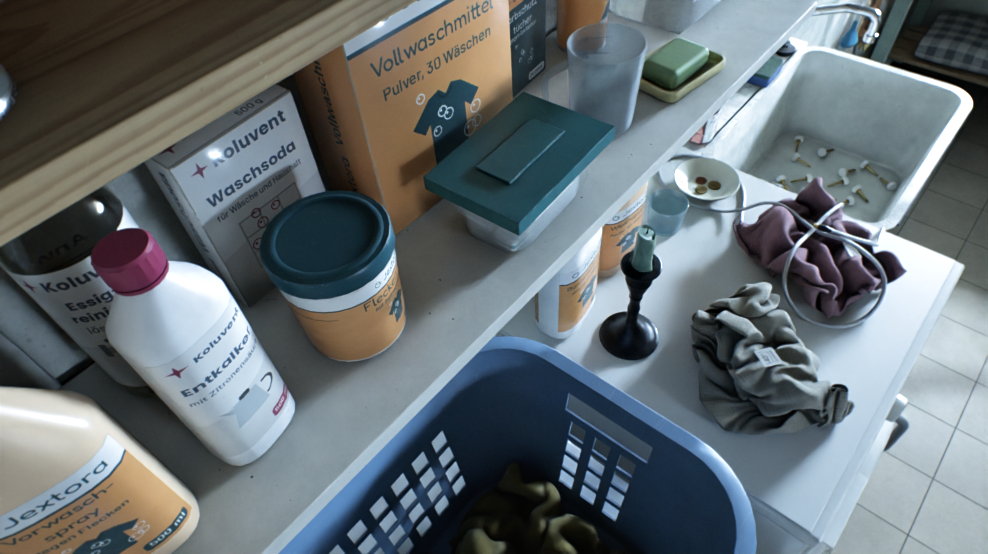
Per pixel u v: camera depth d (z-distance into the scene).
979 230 2.374
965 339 2.084
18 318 0.520
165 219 0.580
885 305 1.051
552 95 0.791
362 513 0.707
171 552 0.459
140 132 0.246
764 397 0.904
